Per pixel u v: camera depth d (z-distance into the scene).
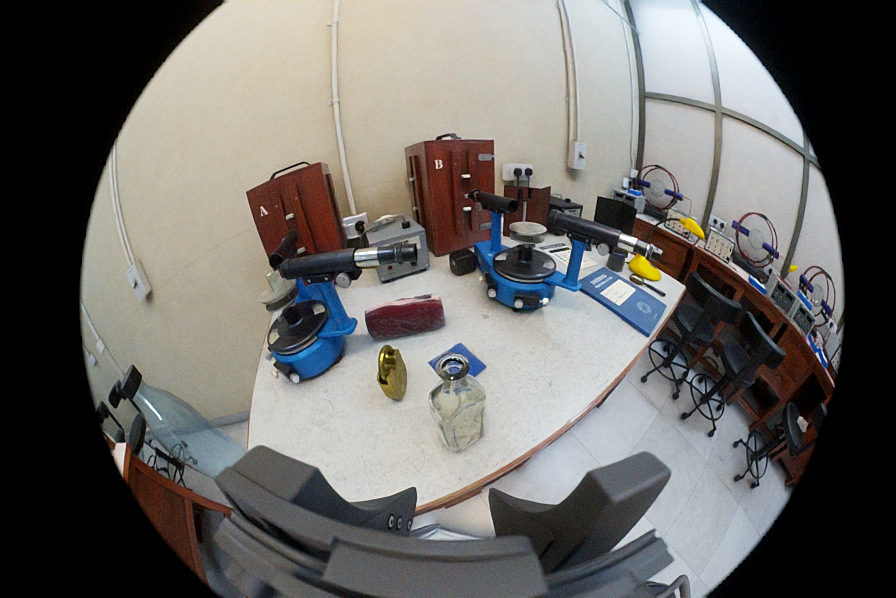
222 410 0.803
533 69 0.682
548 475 0.819
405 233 0.578
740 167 0.478
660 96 0.796
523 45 0.571
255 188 0.363
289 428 0.271
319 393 0.338
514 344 0.424
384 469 0.241
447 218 0.678
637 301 0.485
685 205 1.171
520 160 0.992
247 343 0.778
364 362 0.402
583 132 1.034
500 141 0.887
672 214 1.049
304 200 0.463
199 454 0.536
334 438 0.272
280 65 0.270
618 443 0.866
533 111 0.844
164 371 0.418
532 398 0.328
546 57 0.643
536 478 0.818
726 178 0.664
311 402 0.321
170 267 0.360
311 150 0.566
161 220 0.244
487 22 0.443
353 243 0.859
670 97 0.715
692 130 0.740
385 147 0.701
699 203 1.027
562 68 0.708
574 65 0.698
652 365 1.226
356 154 0.664
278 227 0.458
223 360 0.716
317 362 0.352
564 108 0.886
